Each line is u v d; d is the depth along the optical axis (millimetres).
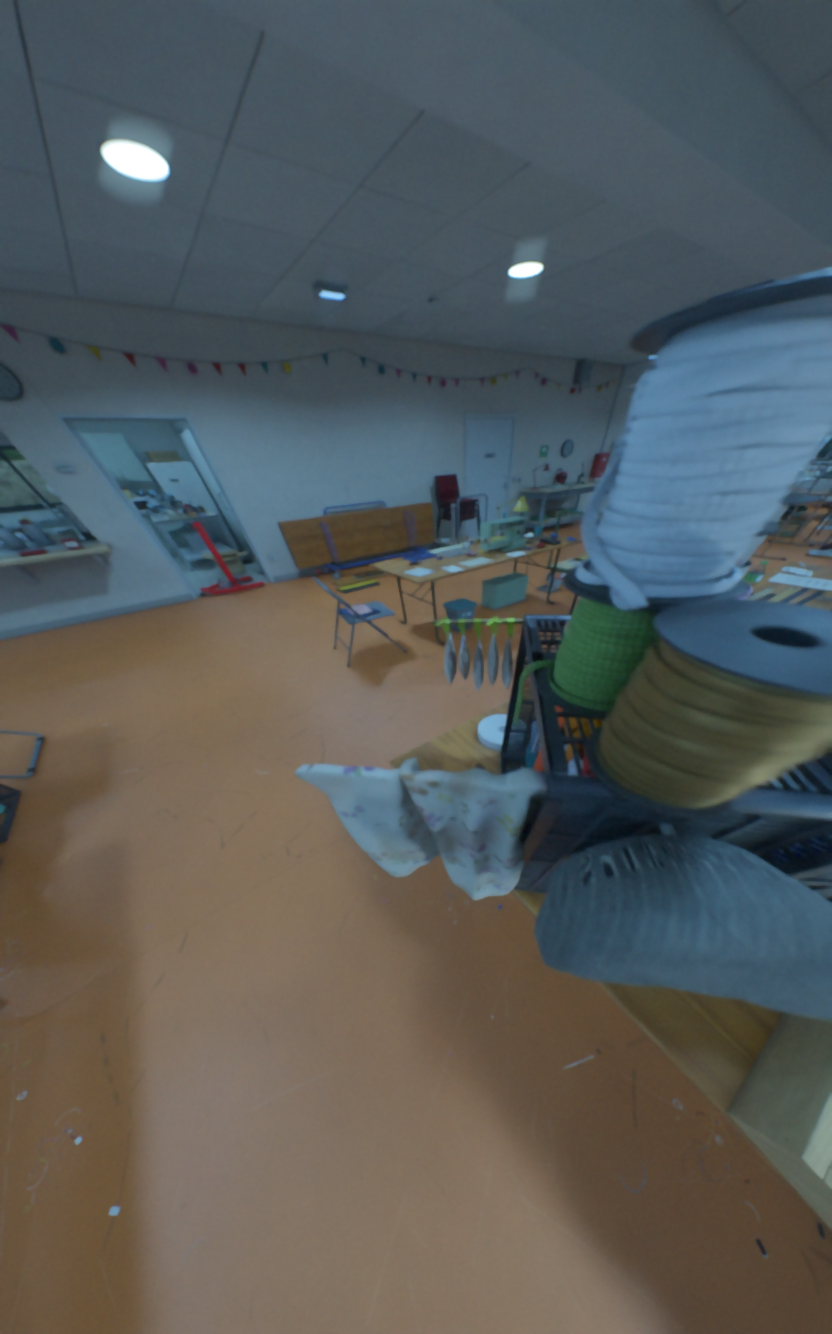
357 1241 675
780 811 234
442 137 1362
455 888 1215
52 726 2119
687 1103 797
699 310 132
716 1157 735
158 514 4762
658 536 199
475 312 3078
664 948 200
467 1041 898
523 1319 607
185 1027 946
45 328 2419
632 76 990
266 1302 630
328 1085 846
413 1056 880
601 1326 599
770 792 242
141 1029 947
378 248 2058
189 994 1006
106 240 1849
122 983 1035
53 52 1018
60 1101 845
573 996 961
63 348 2471
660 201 1450
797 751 163
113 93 1137
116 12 937
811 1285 620
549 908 251
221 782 1677
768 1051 440
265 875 1286
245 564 5354
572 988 976
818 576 1922
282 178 1514
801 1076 382
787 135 1361
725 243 1791
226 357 2991
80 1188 741
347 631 3085
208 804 1571
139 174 1448
